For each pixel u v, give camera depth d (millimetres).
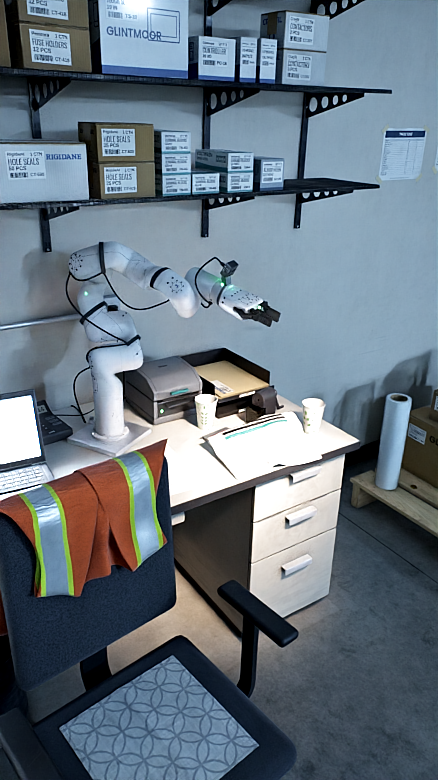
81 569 1352
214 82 1853
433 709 2040
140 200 1851
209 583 2387
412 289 3206
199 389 2250
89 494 1326
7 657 2037
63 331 2211
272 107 2371
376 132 2702
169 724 1425
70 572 1339
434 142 2921
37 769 1120
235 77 1930
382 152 2761
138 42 1708
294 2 2272
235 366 2540
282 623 1444
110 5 1637
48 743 1381
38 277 2094
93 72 1722
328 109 2352
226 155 1986
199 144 2254
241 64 1902
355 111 2599
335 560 2696
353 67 2516
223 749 1374
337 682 2122
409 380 3467
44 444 2038
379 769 1851
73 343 2249
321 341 2965
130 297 2312
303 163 2526
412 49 2654
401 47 2617
